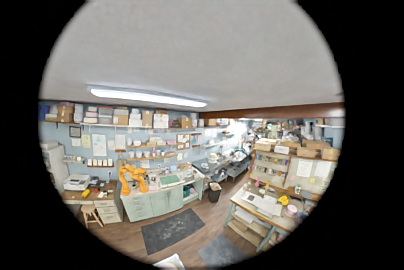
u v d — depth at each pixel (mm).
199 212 1413
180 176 1750
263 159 1229
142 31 163
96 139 1206
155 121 1677
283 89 434
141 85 566
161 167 1969
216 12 119
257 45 185
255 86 488
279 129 3148
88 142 1100
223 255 446
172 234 845
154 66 348
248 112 1419
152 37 190
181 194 1499
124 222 841
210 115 2244
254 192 1063
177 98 857
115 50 206
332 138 478
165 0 94
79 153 953
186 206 1595
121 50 215
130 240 551
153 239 687
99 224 566
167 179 1622
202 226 1041
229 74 397
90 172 1029
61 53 107
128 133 1614
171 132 2171
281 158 967
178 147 2242
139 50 235
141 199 1063
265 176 1120
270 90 502
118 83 487
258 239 506
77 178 736
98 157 1191
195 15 131
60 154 631
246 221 763
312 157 520
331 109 362
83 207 539
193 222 1142
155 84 563
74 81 316
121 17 107
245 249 457
